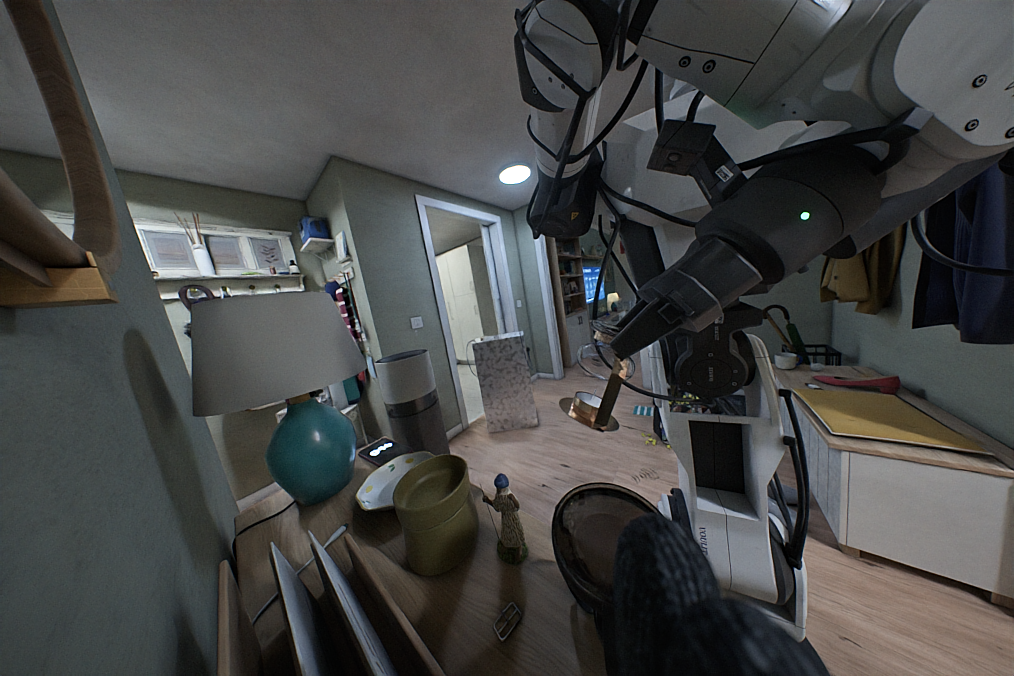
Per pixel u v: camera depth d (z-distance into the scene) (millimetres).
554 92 228
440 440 1138
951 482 701
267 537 412
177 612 207
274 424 1774
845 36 144
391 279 1753
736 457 421
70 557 125
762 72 168
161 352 448
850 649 668
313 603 270
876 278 1096
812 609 754
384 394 1048
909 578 787
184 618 215
